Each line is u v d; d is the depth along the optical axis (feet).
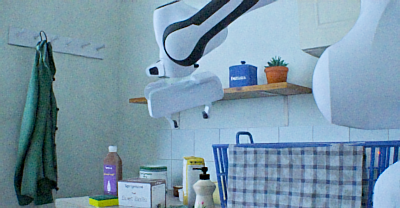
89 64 6.974
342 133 4.560
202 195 3.633
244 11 2.457
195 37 2.607
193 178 4.282
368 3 1.488
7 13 5.700
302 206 2.930
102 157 7.092
